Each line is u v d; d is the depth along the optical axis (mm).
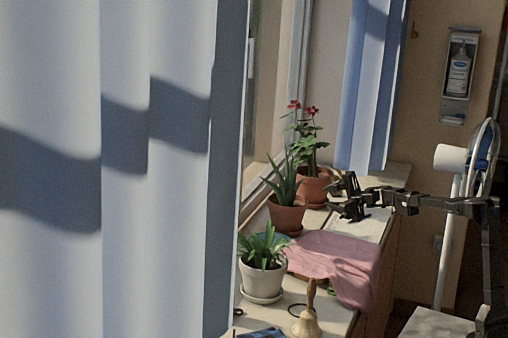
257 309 2050
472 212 1773
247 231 2550
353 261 2369
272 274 2030
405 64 3252
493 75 3421
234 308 2049
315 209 2778
